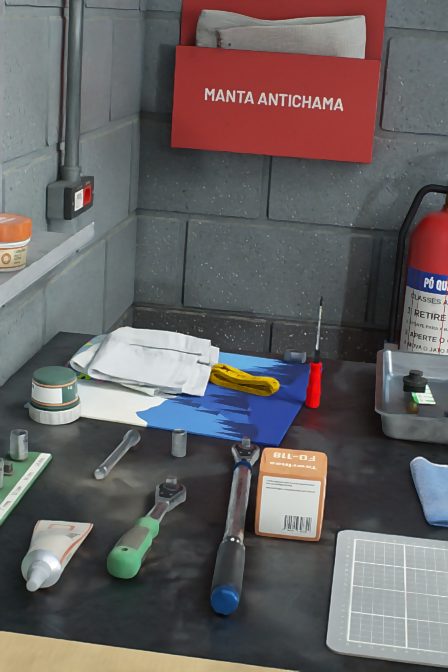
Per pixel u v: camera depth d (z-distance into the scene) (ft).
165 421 4.769
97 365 5.083
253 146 7.398
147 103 7.591
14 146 4.999
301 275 7.759
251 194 7.656
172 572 3.525
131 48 7.117
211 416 4.864
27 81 5.088
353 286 7.730
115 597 3.352
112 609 3.285
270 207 7.663
